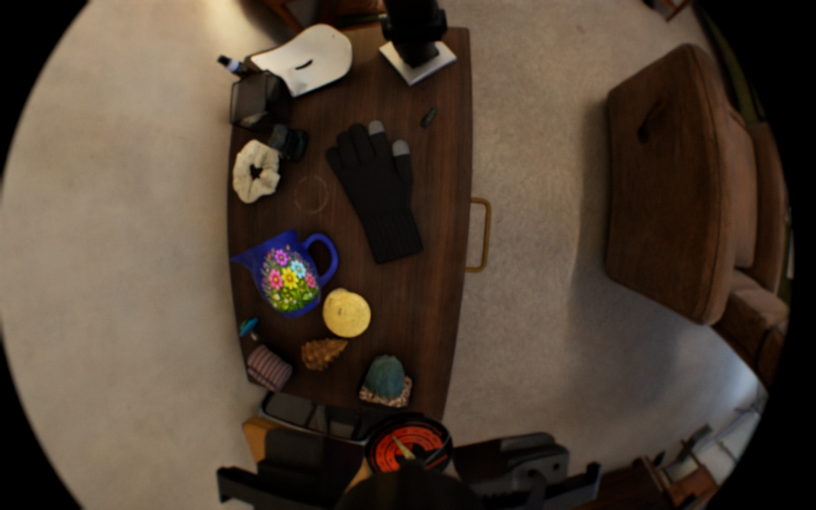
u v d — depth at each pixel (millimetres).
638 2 492
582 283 895
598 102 743
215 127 463
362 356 462
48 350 114
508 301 958
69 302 170
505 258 931
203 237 487
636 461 961
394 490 56
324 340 436
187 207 430
